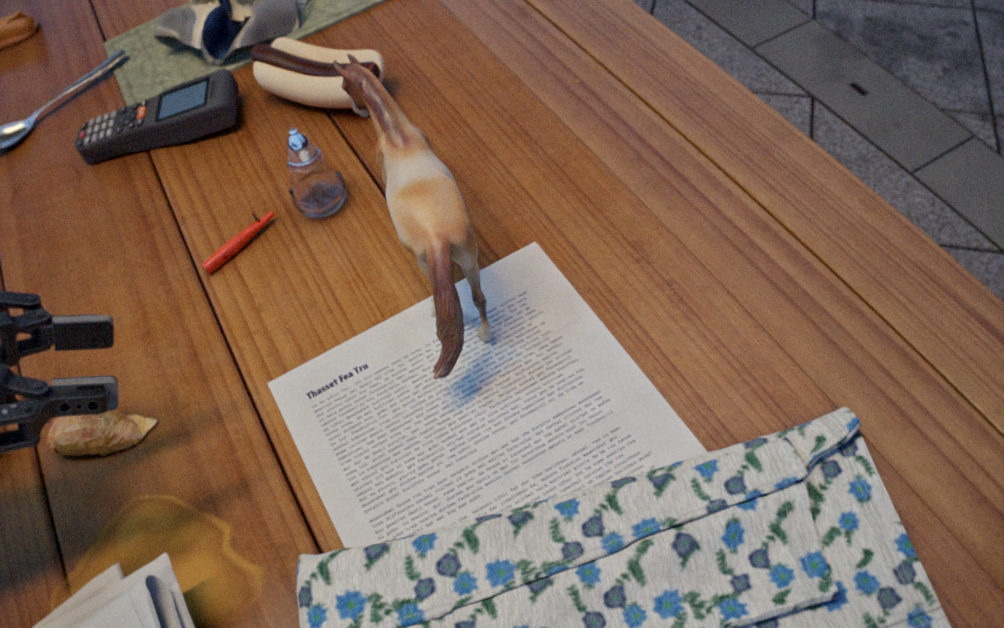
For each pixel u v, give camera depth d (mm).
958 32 1945
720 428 586
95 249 783
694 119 1194
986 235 1587
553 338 649
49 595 581
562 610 509
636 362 627
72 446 632
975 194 1648
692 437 585
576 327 652
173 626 491
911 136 1763
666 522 526
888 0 2052
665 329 640
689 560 518
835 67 1922
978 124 1758
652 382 615
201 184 813
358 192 773
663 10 2133
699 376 612
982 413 873
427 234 571
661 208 1105
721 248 1053
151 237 781
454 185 588
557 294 673
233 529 593
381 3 949
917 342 935
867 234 1033
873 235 1031
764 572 513
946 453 853
